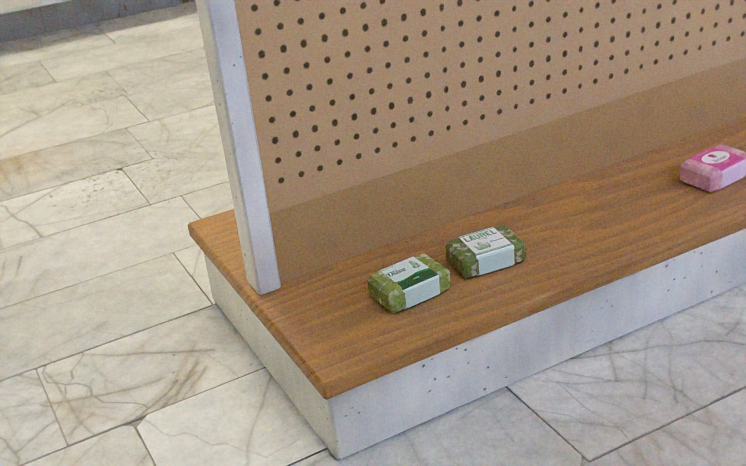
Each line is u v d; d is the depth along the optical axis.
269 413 1.199
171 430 1.189
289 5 1.080
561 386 1.196
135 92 2.173
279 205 1.173
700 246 1.246
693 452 1.086
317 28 1.107
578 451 1.102
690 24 1.378
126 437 1.187
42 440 1.197
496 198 1.334
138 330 1.377
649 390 1.178
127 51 2.415
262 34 1.078
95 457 1.162
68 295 1.473
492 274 1.195
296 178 1.170
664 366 1.214
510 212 1.323
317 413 1.126
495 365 1.176
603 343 1.255
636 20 1.328
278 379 1.234
